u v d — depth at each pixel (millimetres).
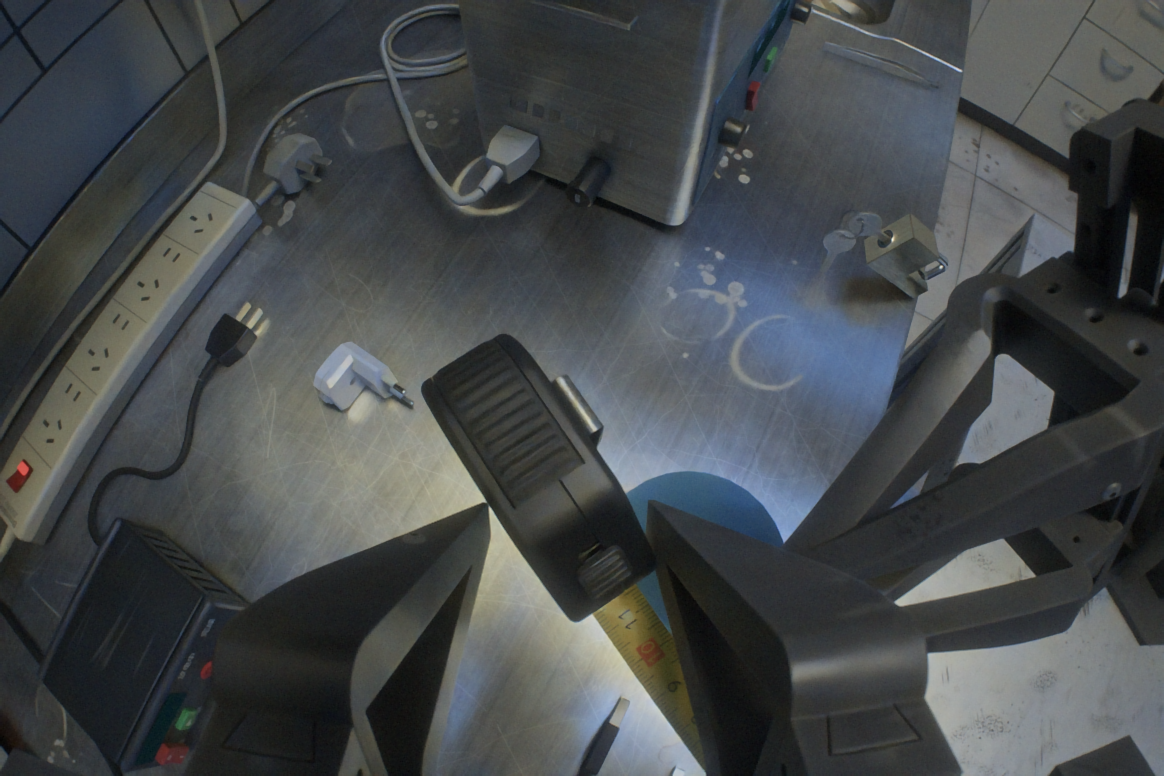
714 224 434
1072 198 1559
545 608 335
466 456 110
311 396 383
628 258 422
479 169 454
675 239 429
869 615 72
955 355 110
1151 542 133
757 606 79
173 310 388
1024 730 342
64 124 345
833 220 438
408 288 414
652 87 320
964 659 365
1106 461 82
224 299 412
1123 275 1452
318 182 453
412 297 411
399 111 481
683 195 392
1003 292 112
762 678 75
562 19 305
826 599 79
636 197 411
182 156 466
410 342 398
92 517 345
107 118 380
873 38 532
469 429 111
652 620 142
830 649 68
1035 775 327
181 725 278
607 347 396
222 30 439
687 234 430
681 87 310
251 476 363
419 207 440
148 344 377
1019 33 1291
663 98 323
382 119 478
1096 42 1153
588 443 111
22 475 325
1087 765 53
